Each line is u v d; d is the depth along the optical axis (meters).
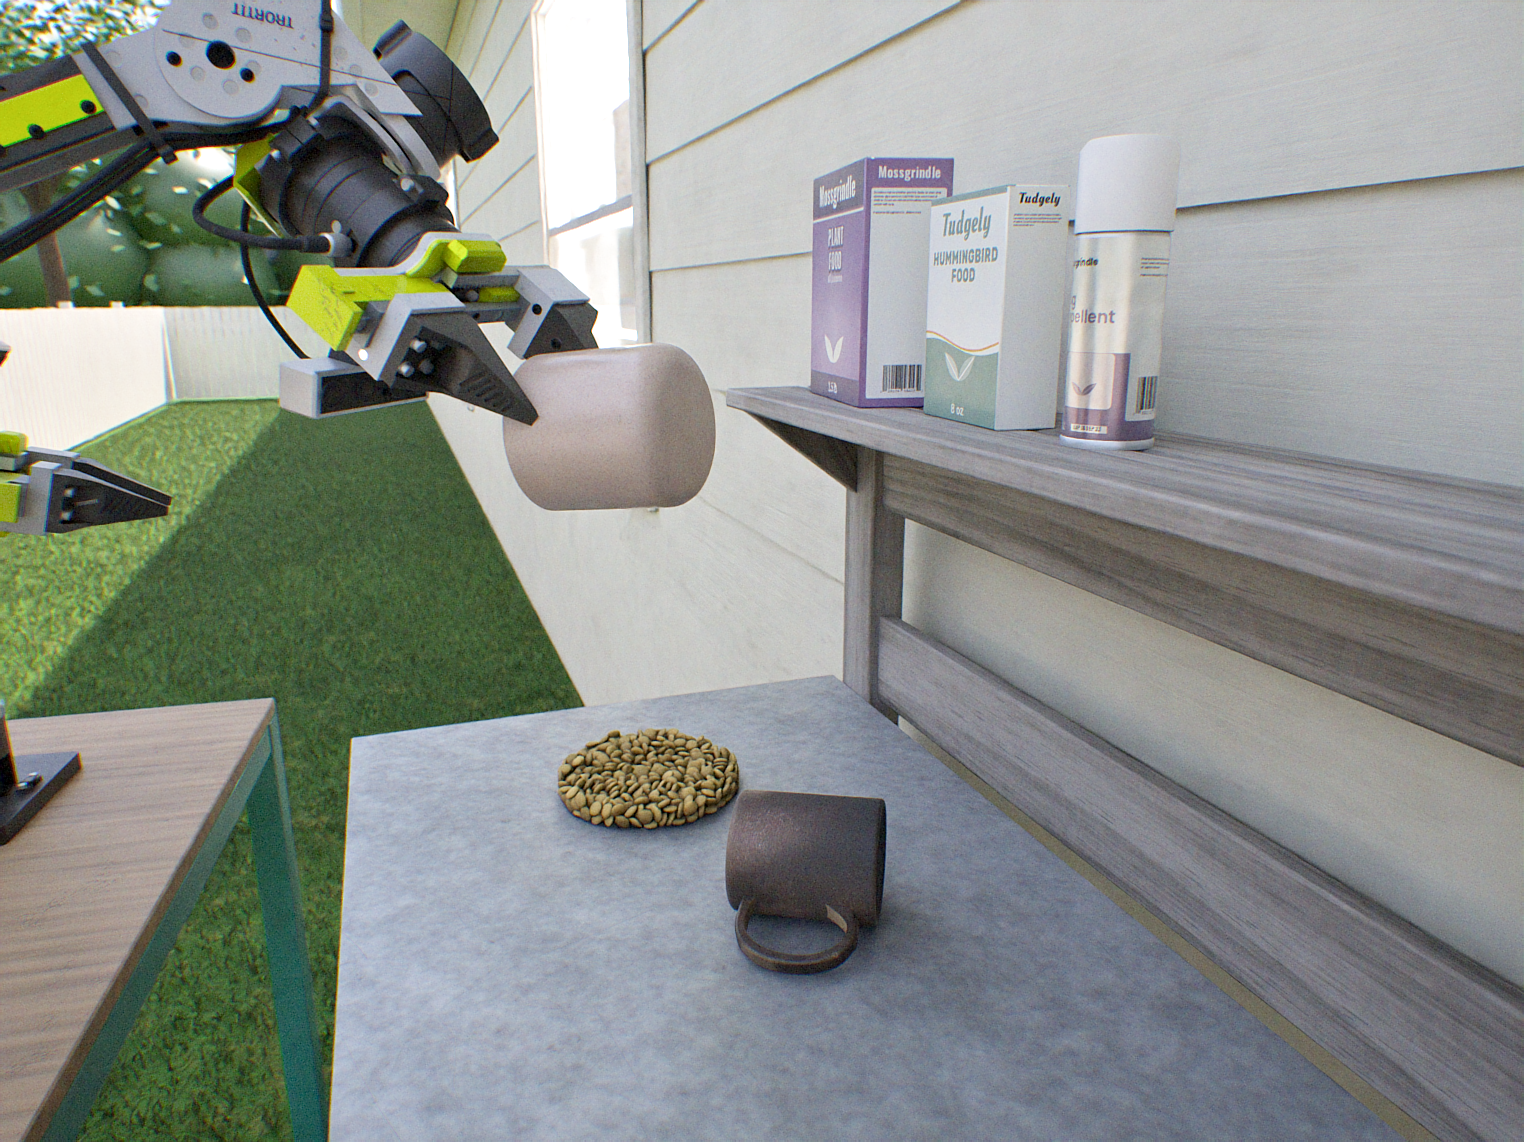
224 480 7.498
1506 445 0.507
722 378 1.666
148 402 12.153
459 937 0.666
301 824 2.508
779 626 1.520
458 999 0.607
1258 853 0.594
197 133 0.491
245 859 2.389
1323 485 0.467
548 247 3.180
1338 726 0.615
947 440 0.616
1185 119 0.685
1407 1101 0.516
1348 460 0.533
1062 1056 0.559
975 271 0.669
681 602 2.057
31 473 0.595
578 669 3.398
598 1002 0.604
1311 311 0.609
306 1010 1.133
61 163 0.507
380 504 6.646
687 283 1.823
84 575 4.873
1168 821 0.663
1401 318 0.556
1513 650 0.446
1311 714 0.633
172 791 0.868
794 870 0.647
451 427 8.939
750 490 1.588
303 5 0.488
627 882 0.729
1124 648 0.792
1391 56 0.546
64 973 0.632
